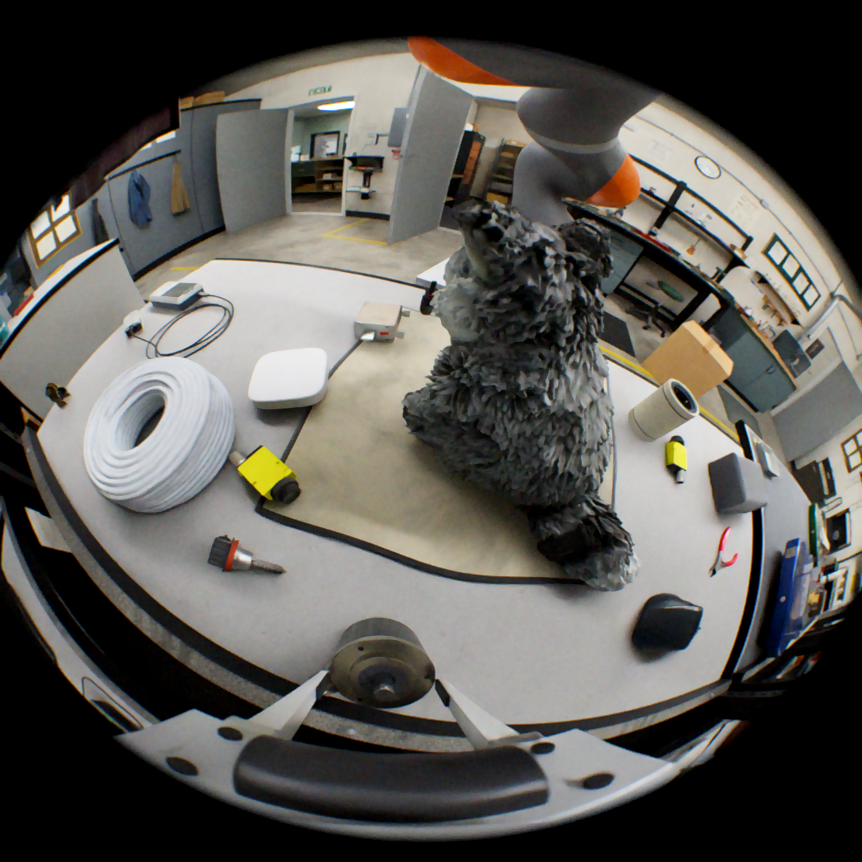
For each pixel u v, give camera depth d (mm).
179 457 158
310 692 72
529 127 134
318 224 2301
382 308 294
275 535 193
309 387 237
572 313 128
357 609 176
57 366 323
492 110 1779
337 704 119
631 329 2013
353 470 229
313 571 185
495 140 2597
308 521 201
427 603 186
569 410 151
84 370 223
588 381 156
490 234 98
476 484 239
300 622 162
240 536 187
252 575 173
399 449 245
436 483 235
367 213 2452
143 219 1026
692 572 218
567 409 151
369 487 224
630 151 779
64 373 364
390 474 232
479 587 197
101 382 222
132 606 105
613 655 167
